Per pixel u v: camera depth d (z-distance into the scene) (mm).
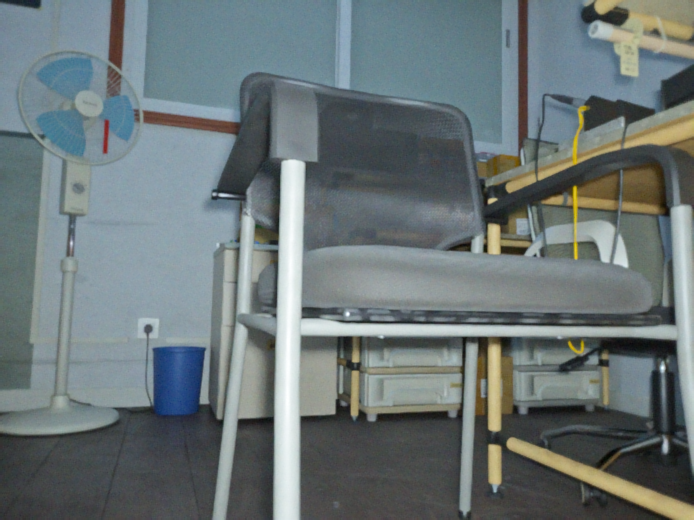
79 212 1947
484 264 577
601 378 2532
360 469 1445
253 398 1966
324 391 2053
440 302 535
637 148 756
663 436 1341
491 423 1265
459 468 1476
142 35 2437
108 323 2257
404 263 546
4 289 2146
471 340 1090
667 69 2283
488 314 586
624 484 909
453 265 560
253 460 1507
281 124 521
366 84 2751
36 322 2163
